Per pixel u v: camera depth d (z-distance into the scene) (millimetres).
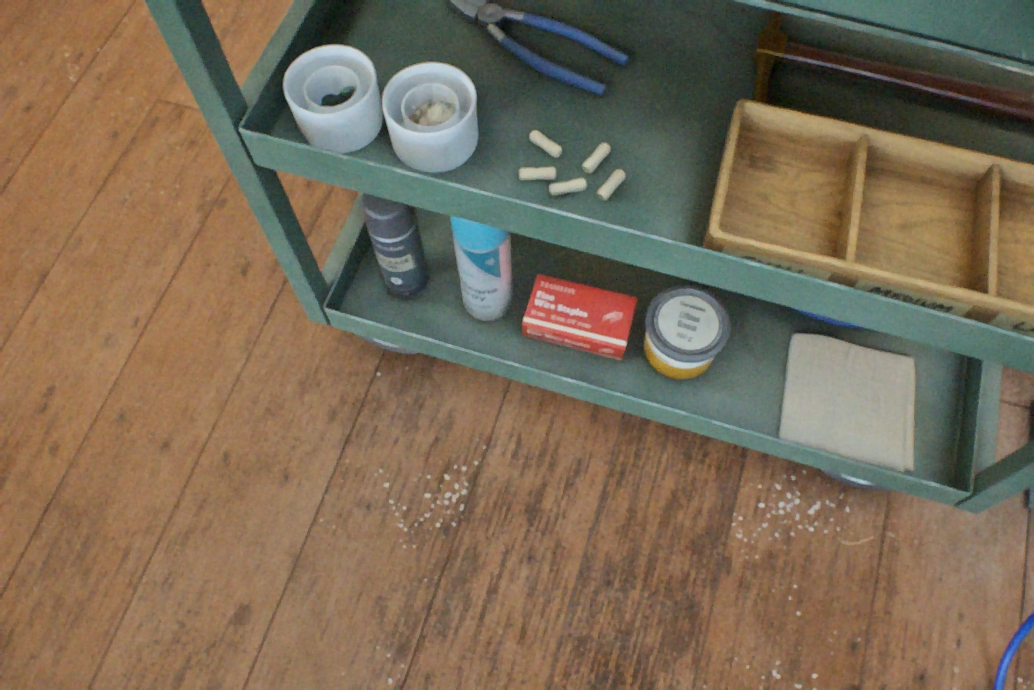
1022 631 877
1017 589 971
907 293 585
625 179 658
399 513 1017
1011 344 565
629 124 682
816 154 661
